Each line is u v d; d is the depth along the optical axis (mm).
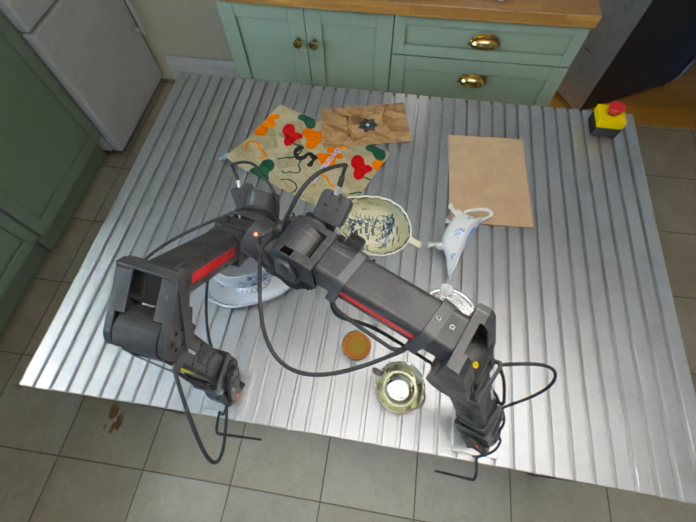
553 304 901
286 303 914
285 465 1450
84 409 1552
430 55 1349
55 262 1846
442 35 1289
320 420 800
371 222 758
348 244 637
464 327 430
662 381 822
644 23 1741
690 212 1903
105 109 1928
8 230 1594
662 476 747
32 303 1756
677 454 763
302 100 1211
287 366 490
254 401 818
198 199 1066
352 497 1401
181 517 1386
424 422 794
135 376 846
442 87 1463
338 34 1341
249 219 733
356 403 813
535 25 1211
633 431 781
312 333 881
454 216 933
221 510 1392
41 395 1580
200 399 822
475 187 1047
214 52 2174
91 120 1904
